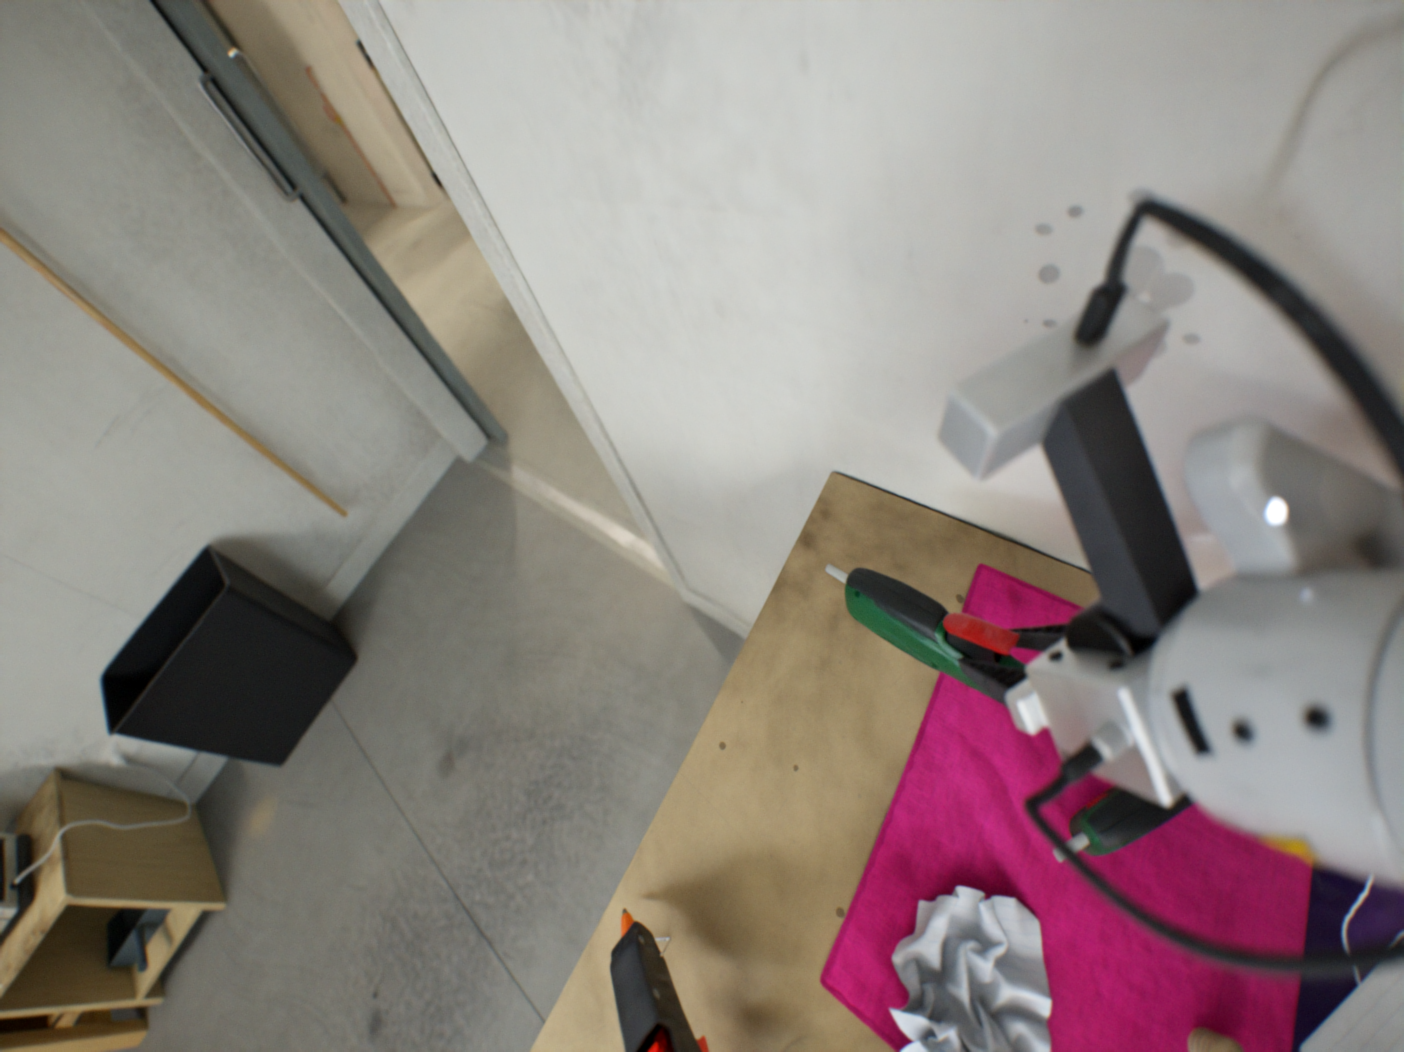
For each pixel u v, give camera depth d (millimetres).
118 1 875
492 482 1856
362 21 423
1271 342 218
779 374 468
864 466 491
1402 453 68
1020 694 218
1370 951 93
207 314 1237
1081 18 185
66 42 888
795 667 434
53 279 946
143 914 1288
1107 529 166
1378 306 183
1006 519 422
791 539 714
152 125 1039
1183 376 256
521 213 527
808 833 370
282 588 1600
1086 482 167
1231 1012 254
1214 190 195
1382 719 92
